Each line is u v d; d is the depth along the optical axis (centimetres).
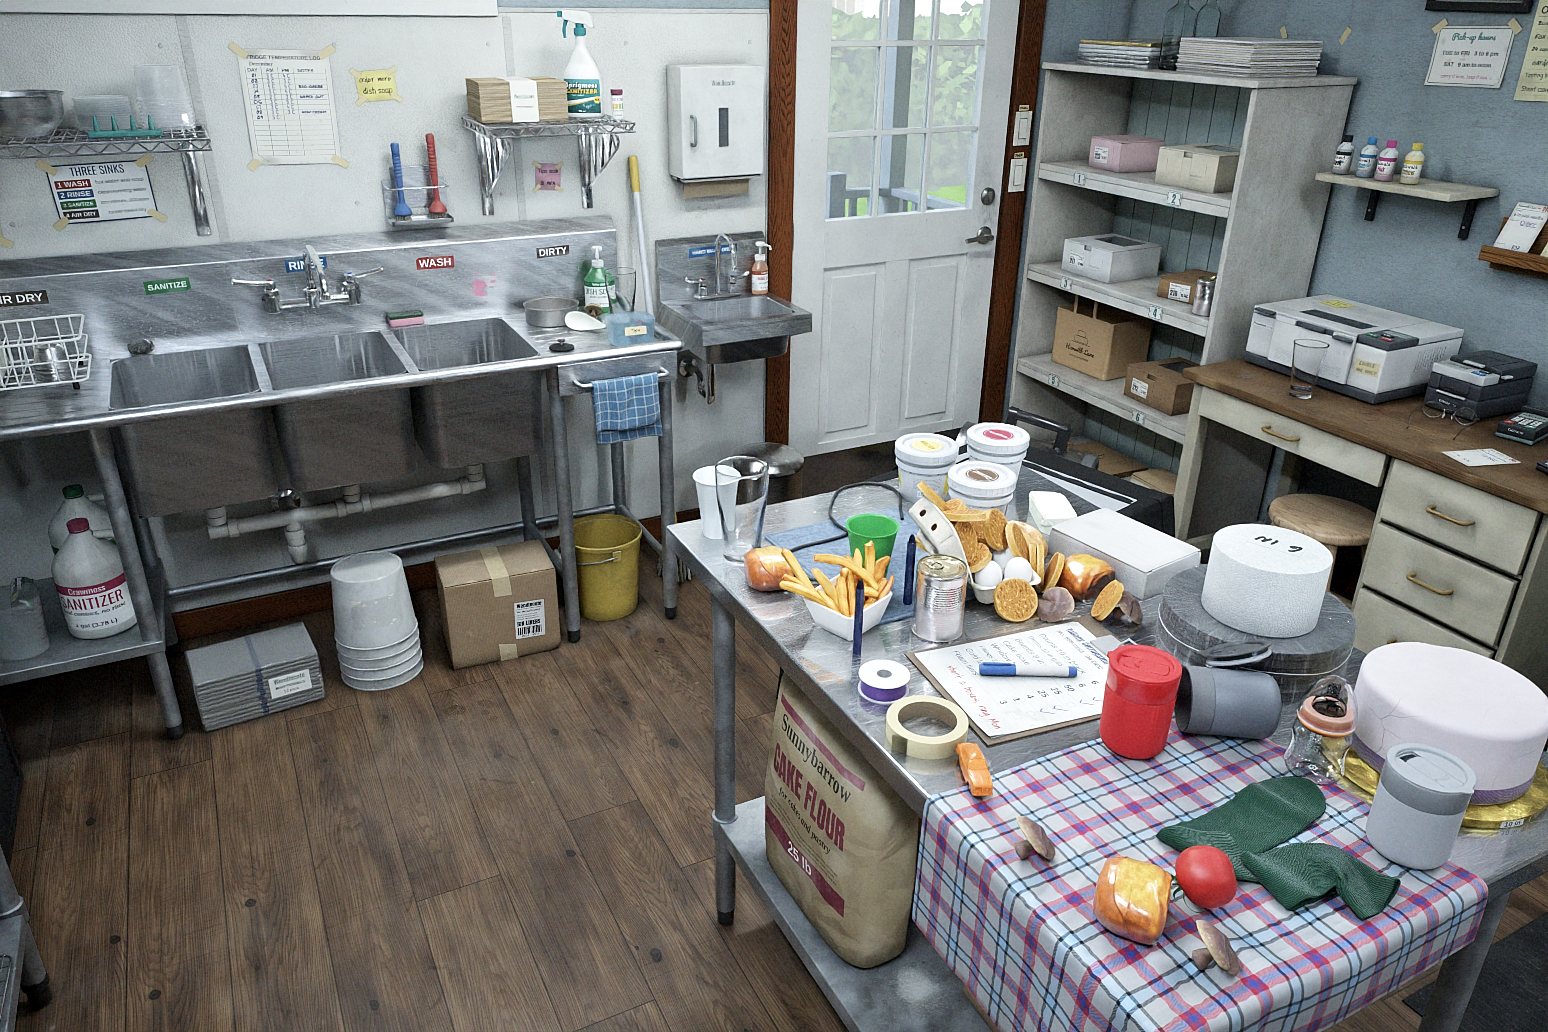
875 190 378.8
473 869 244.1
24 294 273.6
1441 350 305.1
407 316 312.5
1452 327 308.2
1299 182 331.8
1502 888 122.4
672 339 303.1
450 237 316.1
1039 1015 116.4
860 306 394.0
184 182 284.1
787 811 193.9
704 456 387.0
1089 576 171.9
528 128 288.3
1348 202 336.9
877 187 378.7
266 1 276.3
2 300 272.1
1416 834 118.6
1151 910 109.0
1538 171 288.7
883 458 424.7
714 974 218.9
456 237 316.7
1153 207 401.2
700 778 273.0
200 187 285.7
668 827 257.0
